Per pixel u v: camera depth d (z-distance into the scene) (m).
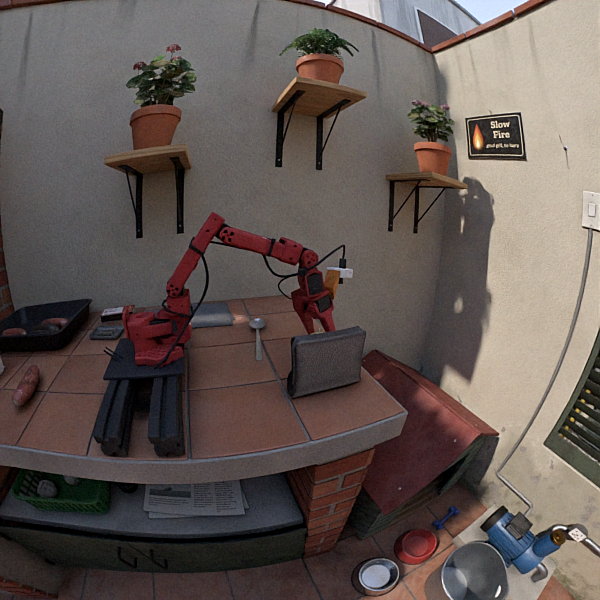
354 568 0.582
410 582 0.473
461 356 1.028
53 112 0.407
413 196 0.973
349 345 0.414
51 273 0.600
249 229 0.816
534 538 0.366
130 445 0.270
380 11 1.581
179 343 0.466
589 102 0.262
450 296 1.083
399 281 1.075
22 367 0.341
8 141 0.356
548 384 0.571
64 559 0.293
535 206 0.595
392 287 1.071
